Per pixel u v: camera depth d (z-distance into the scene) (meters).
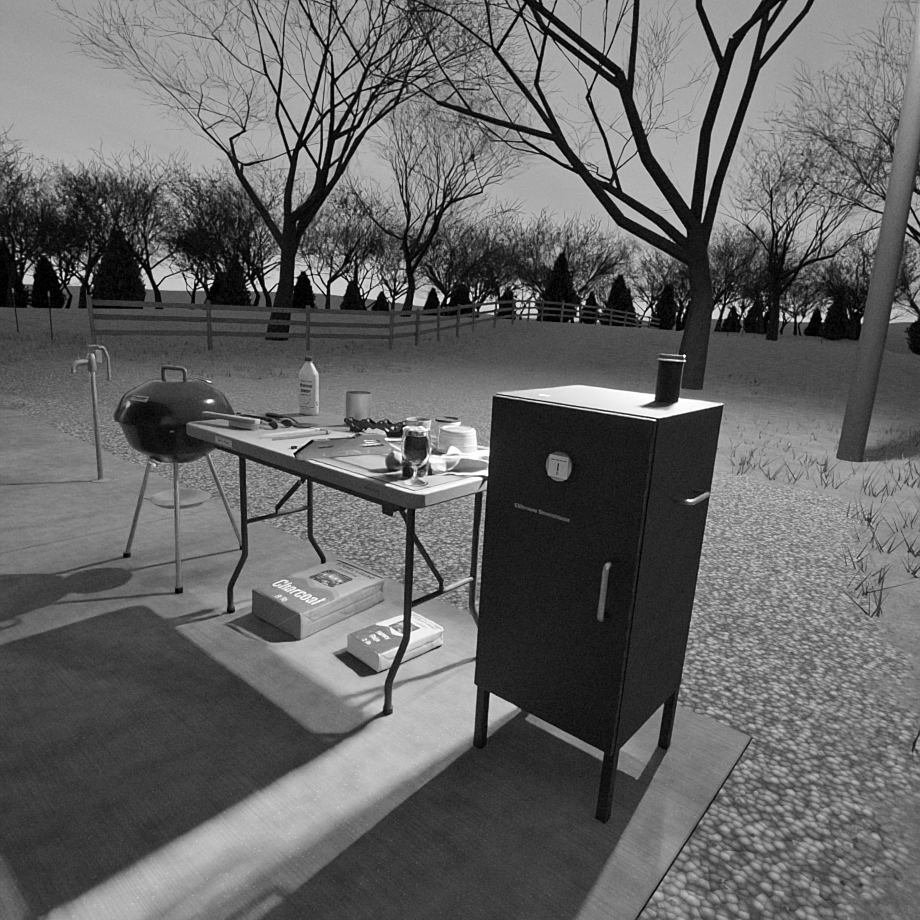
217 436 2.155
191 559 2.920
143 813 1.452
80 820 1.418
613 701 1.416
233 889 1.274
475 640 2.336
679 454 1.395
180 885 1.275
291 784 1.574
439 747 1.744
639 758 1.740
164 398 2.495
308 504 2.634
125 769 1.586
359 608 2.488
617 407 1.390
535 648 1.542
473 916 1.247
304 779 1.594
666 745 1.775
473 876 1.340
